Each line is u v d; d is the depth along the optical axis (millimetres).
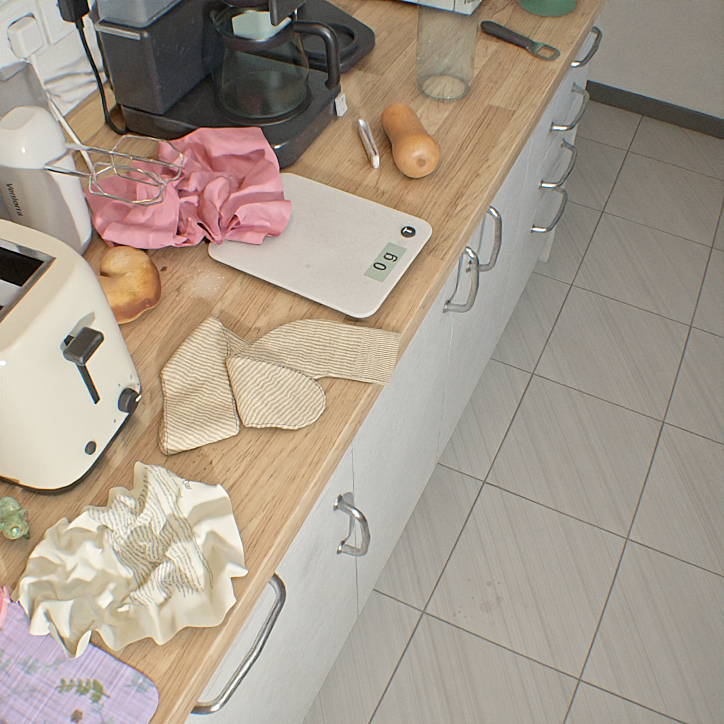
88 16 1021
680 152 2507
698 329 2037
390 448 1183
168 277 922
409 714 1457
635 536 1675
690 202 2352
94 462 748
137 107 1053
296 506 734
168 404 798
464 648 1535
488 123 1098
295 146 1019
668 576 1614
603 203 2349
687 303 2092
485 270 1226
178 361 826
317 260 908
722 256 2204
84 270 673
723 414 1866
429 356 1210
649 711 1442
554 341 2019
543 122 1430
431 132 1086
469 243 1198
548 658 1516
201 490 719
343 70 1169
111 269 872
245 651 874
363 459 1058
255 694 975
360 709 1465
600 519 1703
